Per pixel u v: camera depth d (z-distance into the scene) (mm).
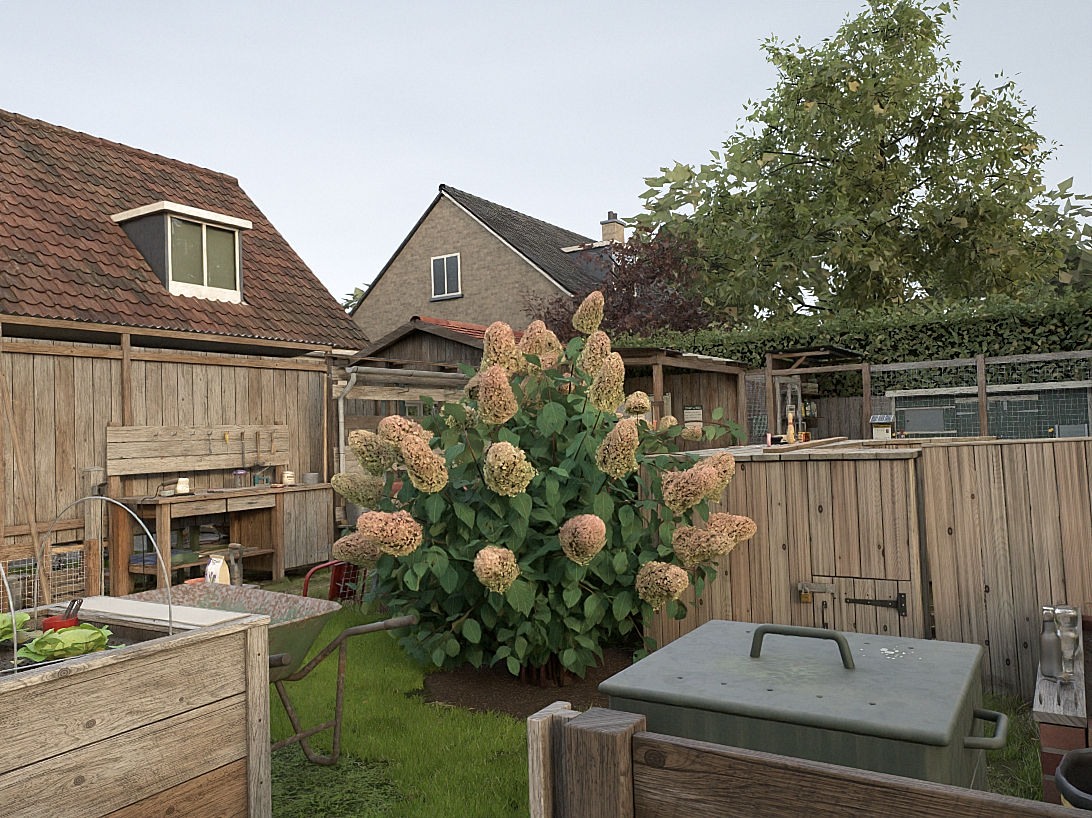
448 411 3436
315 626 3067
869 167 16982
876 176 18050
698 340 13821
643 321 17053
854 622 3784
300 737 2980
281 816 2737
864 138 16959
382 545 3333
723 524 3836
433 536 3797
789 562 3939
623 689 1082
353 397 8347
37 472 6406
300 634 3019
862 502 3770
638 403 4897
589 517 3117
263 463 7825
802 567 3907
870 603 3745
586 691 3901
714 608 4129
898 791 832
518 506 3232
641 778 978
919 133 18170
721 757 928
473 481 3727
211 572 4555
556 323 18129
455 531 3569
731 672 1130
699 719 1031
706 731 1026
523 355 3871
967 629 3655
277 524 7231
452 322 12709
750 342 13381
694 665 1169
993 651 3607
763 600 4000
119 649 2051
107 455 6633
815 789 874
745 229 15791
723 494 4110
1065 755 2017
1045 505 3520
